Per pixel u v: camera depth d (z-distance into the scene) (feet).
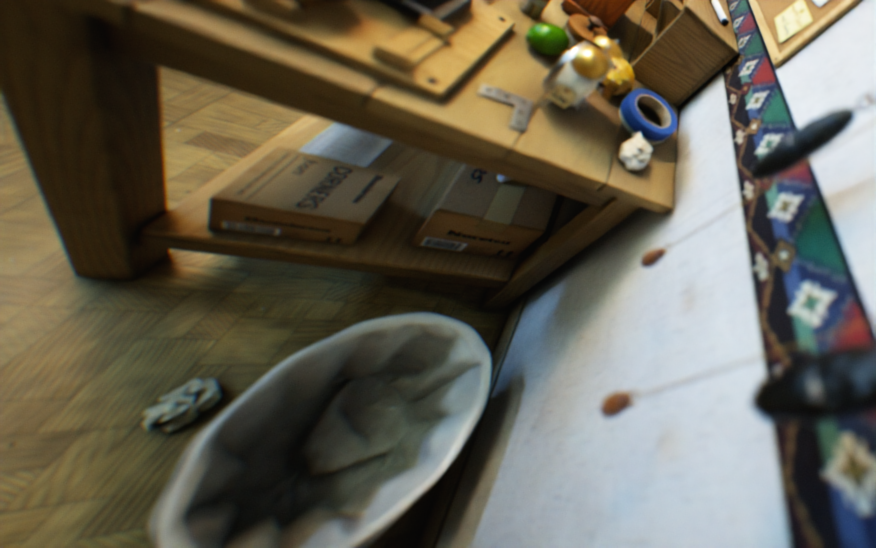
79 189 1.205
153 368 1.579
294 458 1.672
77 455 1.370
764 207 1.319
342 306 2.119
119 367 1.524
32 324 1.441
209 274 1.828
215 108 2.184
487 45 1.374
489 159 1.471
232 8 0.839
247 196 1.532
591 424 1.379
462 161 1.454
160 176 1.378
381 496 1.449
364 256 1.932
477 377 1.764
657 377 1.254
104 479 1.382
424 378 1.914
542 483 1.405
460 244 2.193
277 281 1.985
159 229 1.493
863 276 0.911
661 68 2.171
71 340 1.481
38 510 1.274
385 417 1.962
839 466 0.736
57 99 0.963
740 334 1.093
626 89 1.853
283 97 1.105
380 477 1.653
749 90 1.887
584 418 1.430
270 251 1.722
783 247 1.152
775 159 0.962
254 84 1.058
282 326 1.910
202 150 2.048
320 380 1.598
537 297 2.554
